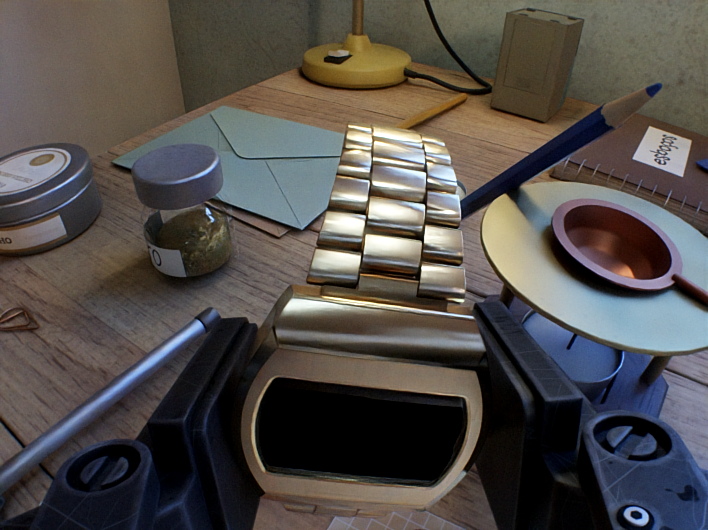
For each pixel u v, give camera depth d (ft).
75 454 0.178
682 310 0.376
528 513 0.208
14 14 1.585
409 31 1.674
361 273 0.207
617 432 0.175
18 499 0.433
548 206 0.499
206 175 0.618
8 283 0.700
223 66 2.248
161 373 0.580
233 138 1.081
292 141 1.071
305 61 1.450
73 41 1.859
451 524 0.441
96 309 0.663
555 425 0.189
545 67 1.168
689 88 1.280
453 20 1.567
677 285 0.396
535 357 0.224
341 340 0.202
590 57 1.398
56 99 1.899
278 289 0.709
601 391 0.510
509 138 1.166
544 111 1.230
